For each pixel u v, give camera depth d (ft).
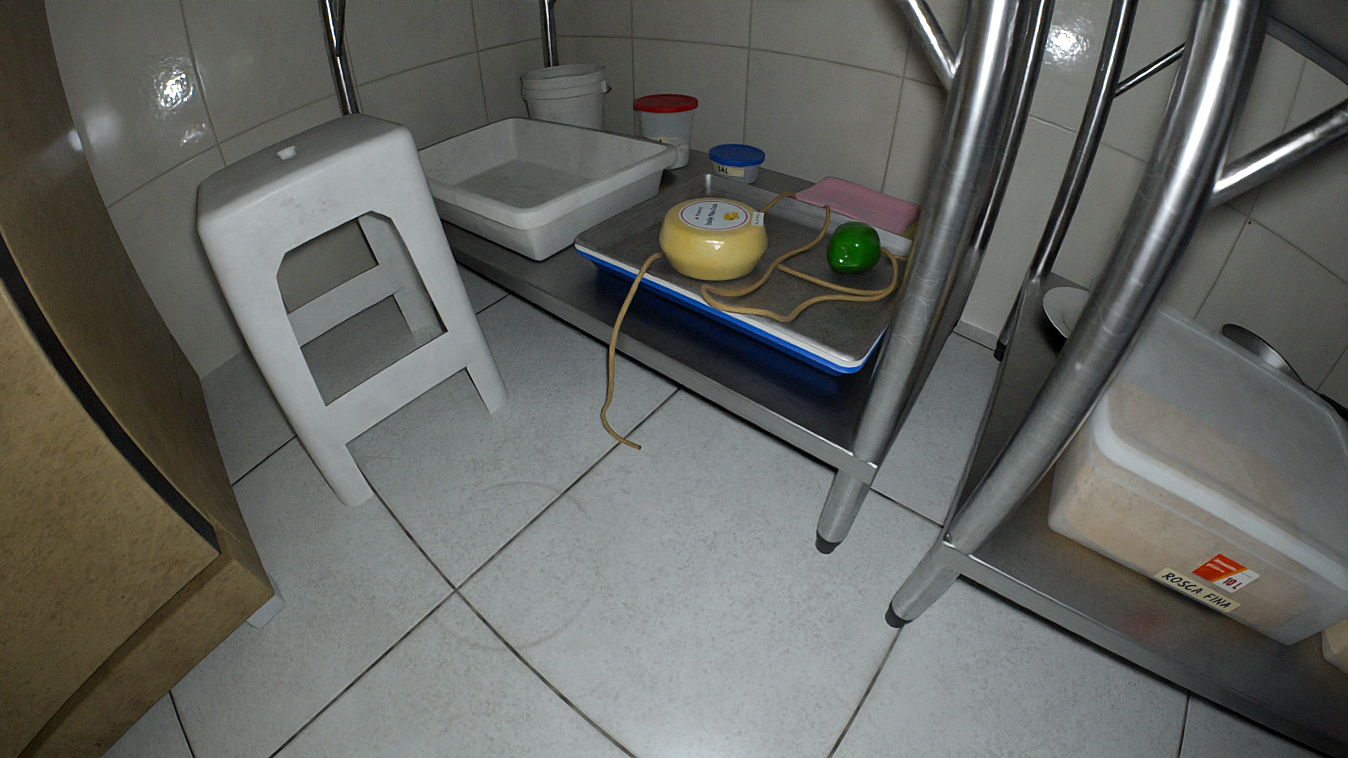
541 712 1.458
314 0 2.182
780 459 2.307
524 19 3.575
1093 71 1.829
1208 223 1.782
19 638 0.473
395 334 2.946
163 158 1.841
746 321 1.771
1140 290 0.651
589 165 3.033
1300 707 0.630
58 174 0.884
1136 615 1.032
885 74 2.570
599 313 2.012
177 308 2.281
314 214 1.421
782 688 1.551
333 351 2.817
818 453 1.600
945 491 2.161
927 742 1.366
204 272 2.381
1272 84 1.170
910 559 1.915
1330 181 1.131
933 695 1.492
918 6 0.762
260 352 1.447
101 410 0.821
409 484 2.127
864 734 1.411
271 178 1.298
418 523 1.980
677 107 2.875
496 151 3.267
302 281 3.075
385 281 2.632
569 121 3.349
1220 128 0.437
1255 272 1.680
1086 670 1.465
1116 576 1.134
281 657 1.432
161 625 1.060
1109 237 2.234
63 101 0.988
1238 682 0.786
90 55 1.114
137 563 0.924
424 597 1.733
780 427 1.646
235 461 2.116
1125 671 1.422
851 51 2.605
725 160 2.896
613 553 1.941
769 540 1.997
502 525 2.008
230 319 2.668
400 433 2.350
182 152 1.938
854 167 3.050
